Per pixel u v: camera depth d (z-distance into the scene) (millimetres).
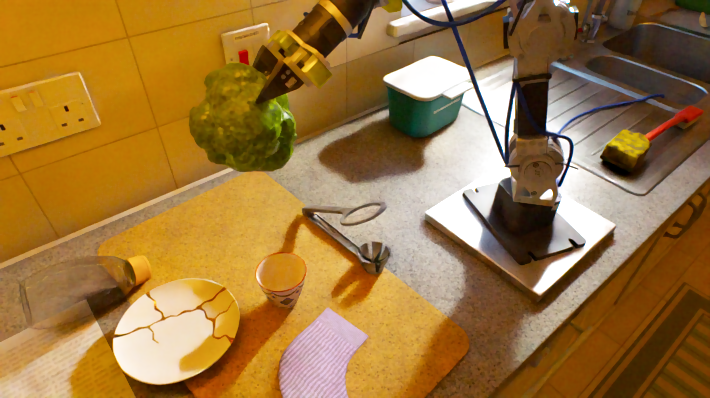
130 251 725
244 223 777
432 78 961
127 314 615
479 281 698
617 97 1147
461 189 837
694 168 926
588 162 930
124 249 728
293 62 538
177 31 689
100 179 733
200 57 734
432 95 906
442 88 928
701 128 1037
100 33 624
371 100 1055
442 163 923
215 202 816
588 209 801
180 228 766
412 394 560
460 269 715
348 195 843
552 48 547
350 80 978
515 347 615
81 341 609
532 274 688
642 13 1607
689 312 1747
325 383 564
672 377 1547
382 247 747
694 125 1047
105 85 663
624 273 1250
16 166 643
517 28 541
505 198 738
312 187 858
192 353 589
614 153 914
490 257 712
